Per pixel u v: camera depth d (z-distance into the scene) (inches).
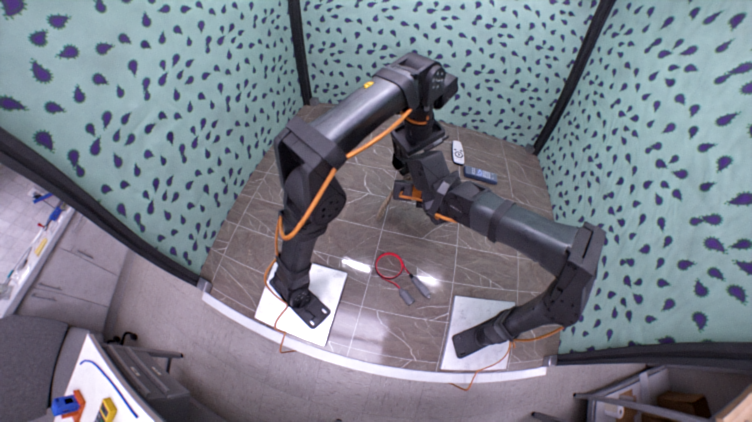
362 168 32.45
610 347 8.60
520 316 11.72
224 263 23.84
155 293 42.92
